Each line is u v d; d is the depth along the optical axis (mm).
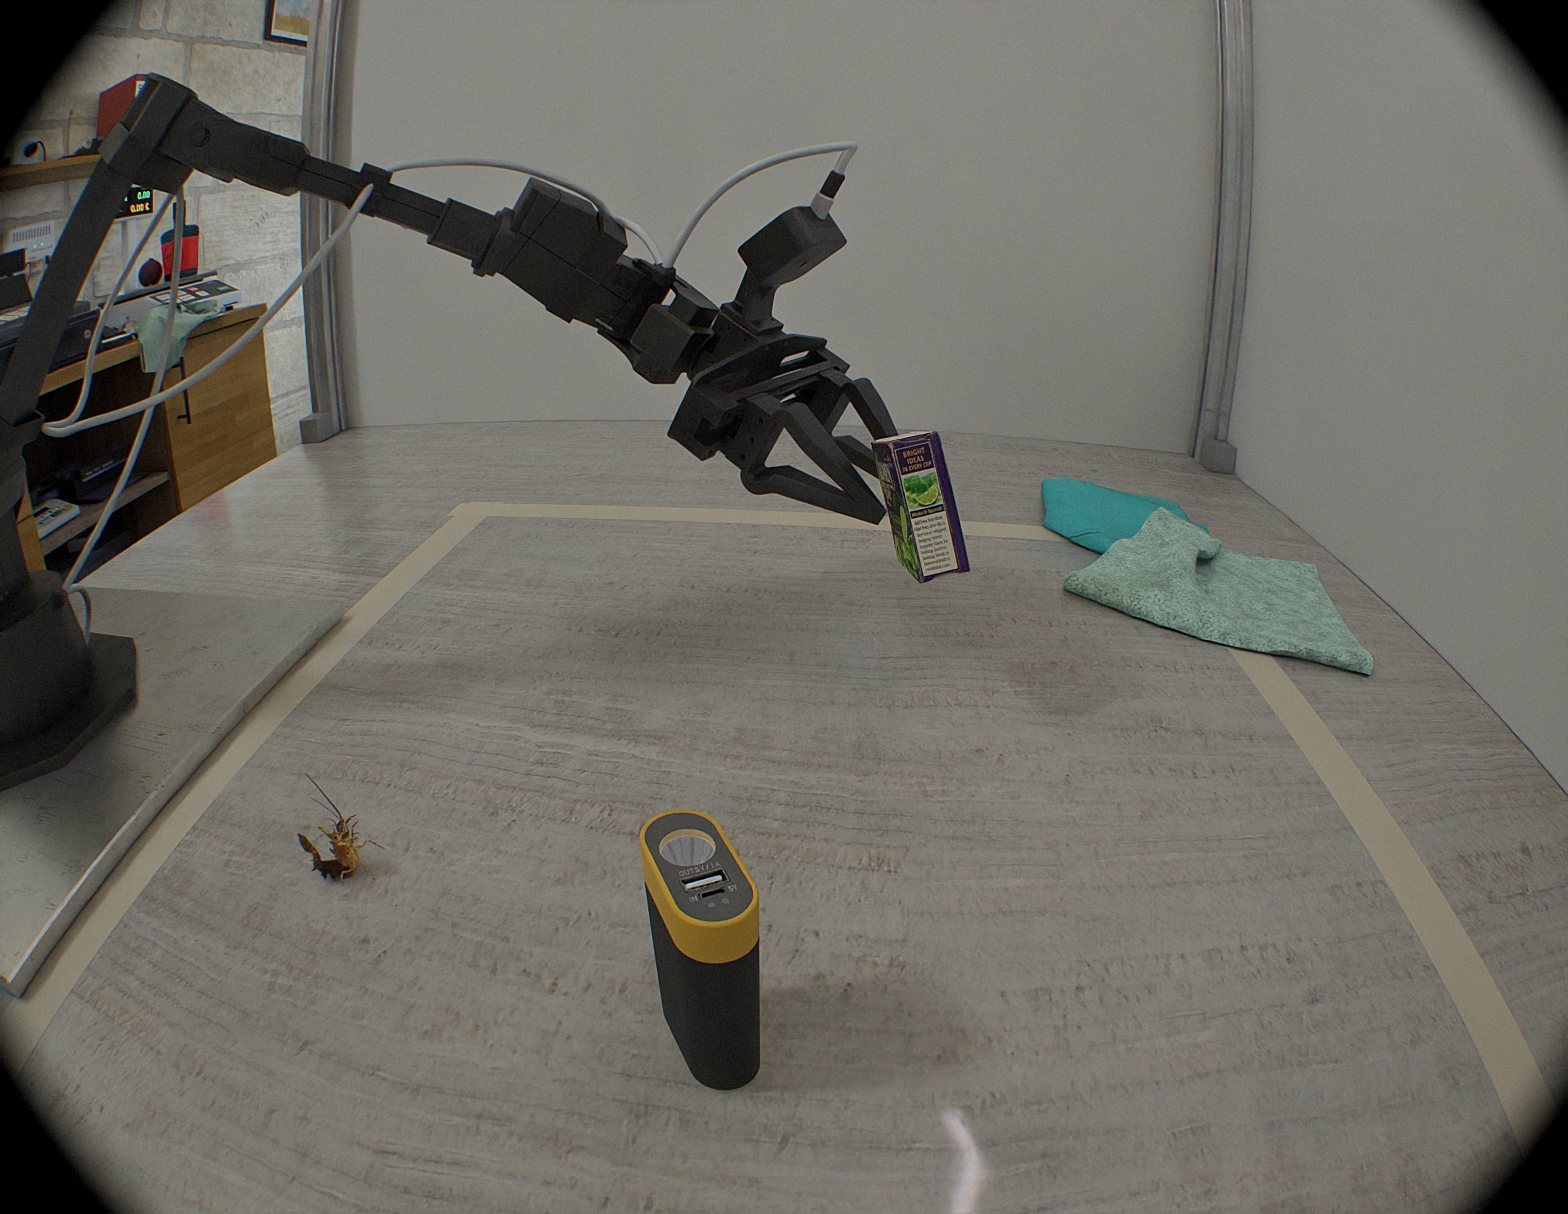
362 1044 249
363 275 997
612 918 327
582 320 481
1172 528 702
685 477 858
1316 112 649
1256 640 543
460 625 554
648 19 837
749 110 893
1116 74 831
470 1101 236
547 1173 214
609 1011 282
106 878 290
